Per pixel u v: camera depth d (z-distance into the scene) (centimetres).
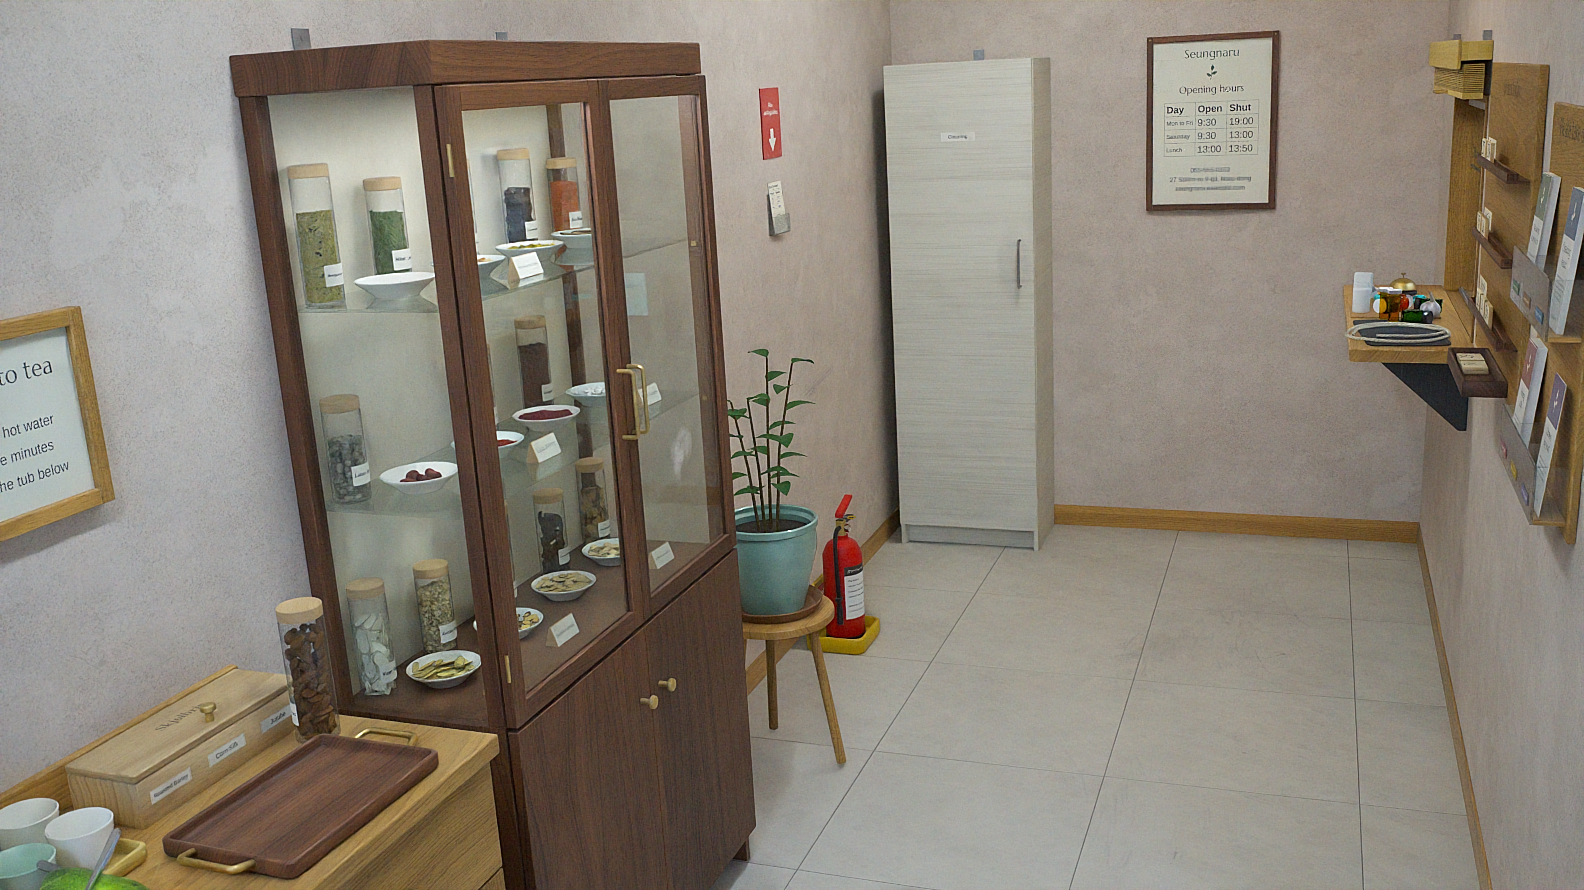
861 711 396.1
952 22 512.9
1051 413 533.3
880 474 530.6
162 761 177.5
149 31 191.5
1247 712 382.1
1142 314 517.2
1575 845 201.8
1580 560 208.0
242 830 172.1
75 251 181.5
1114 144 504.9
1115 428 531.5
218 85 204.2
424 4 250.6
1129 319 519.2
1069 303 525.2
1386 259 484.1
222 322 207.0
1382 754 354.8
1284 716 378.5
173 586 199.8
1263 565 491.7
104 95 184.8
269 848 167.6
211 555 206.7
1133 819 331.3
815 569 464.2
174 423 198.9
